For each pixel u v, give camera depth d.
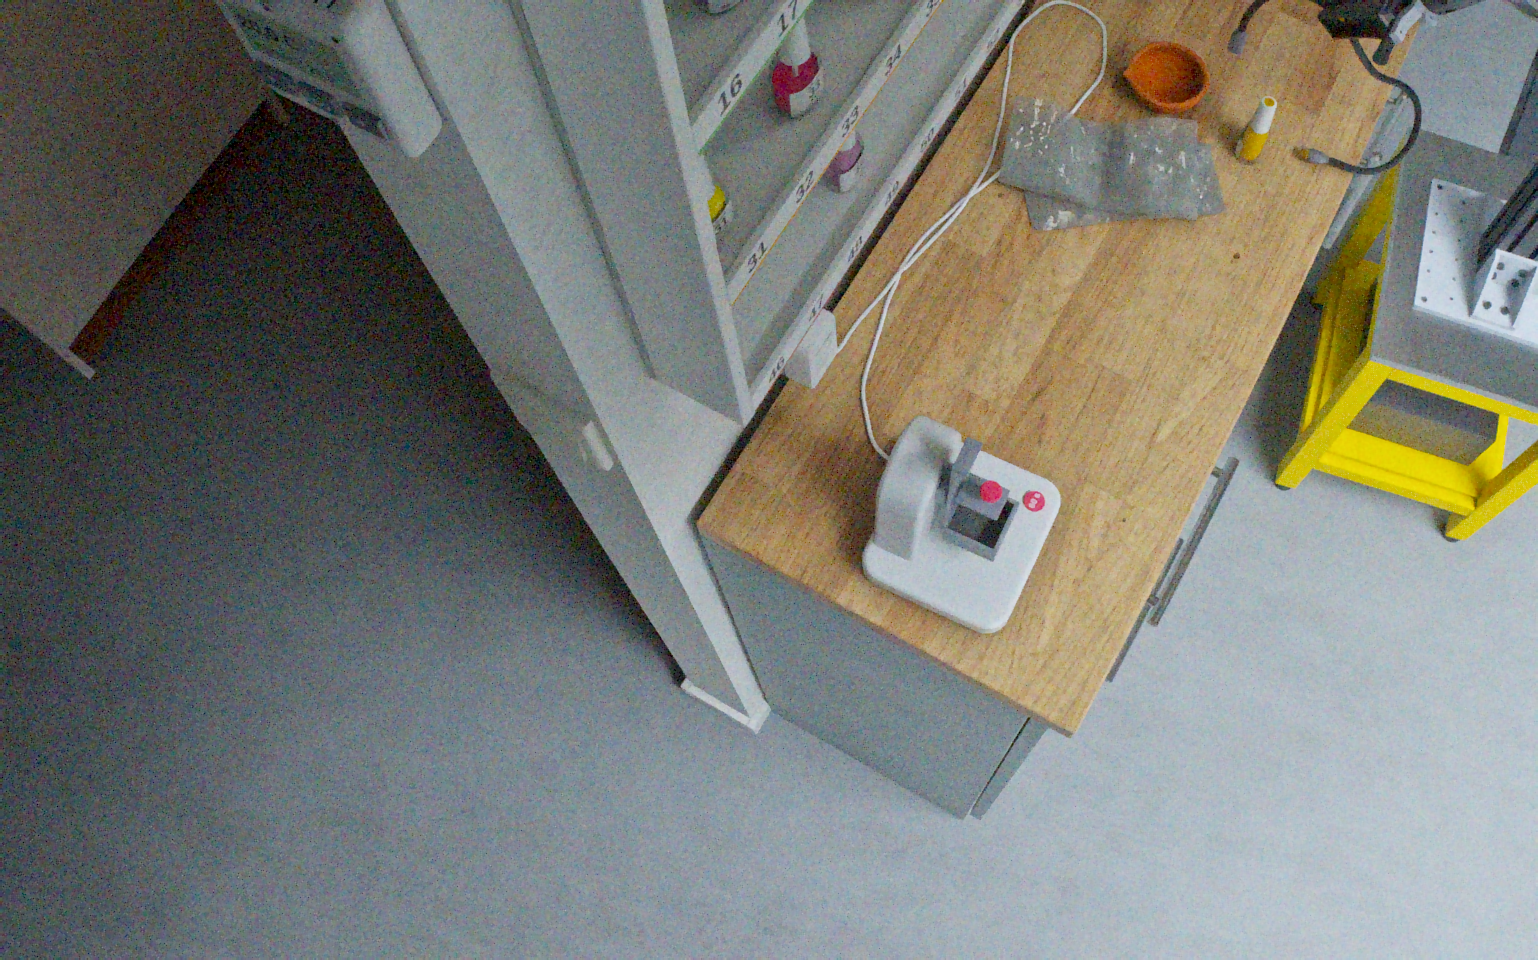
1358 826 1.809
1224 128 1.223
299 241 2.261
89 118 1.893
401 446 2.111
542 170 0.640
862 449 1.133
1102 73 1.248
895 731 1.491
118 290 2.188
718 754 1.910
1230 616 1.929
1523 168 1.626
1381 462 1.837
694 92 0.603
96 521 2.103
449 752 1.935
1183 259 1.177
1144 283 1.171
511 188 0.622
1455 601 1.911
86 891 1.889
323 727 1.959
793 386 1.157
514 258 0.670
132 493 2.116
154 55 1.950
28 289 1.946
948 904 1.816
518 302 0.733
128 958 1.851
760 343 0.890
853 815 1.868
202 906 1.873
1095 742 1.880
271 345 2.193
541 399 0.880
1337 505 1.976
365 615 2.016
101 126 1.924
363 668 1.987
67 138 1.873
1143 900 1.798
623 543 1.209
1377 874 1.783
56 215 1.928
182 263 2.265
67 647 2.029
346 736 1.952
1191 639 1.921
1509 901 1.753
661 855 1.865
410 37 0.500
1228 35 1.260
